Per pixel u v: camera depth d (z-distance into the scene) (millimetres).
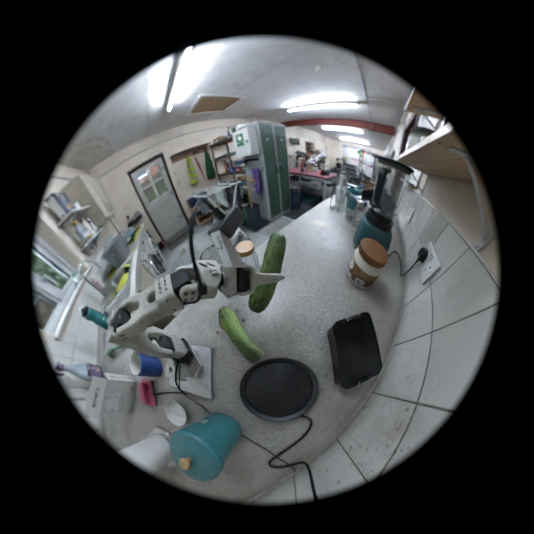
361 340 209
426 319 117
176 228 2586
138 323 96
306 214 642
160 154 1189
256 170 1510
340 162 5421
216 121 1343
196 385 209
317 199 2820
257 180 1645
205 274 170
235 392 213
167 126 755
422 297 164
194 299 150
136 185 1223
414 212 315
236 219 163
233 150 2210
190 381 215
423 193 214
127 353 238
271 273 241
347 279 377
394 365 141
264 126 961
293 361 243
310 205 2598
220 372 249
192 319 352
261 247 511
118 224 1144
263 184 1722
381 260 255
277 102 909
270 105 1028
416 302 186
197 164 1864
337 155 5153
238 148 1254
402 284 312
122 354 227
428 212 183
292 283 397
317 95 556
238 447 93
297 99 762
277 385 211
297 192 2145
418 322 142
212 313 362
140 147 738
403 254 394
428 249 175
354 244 451
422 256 195
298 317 330
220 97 554
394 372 125
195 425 89
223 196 1375
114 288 570
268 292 240
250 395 197
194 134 1310
